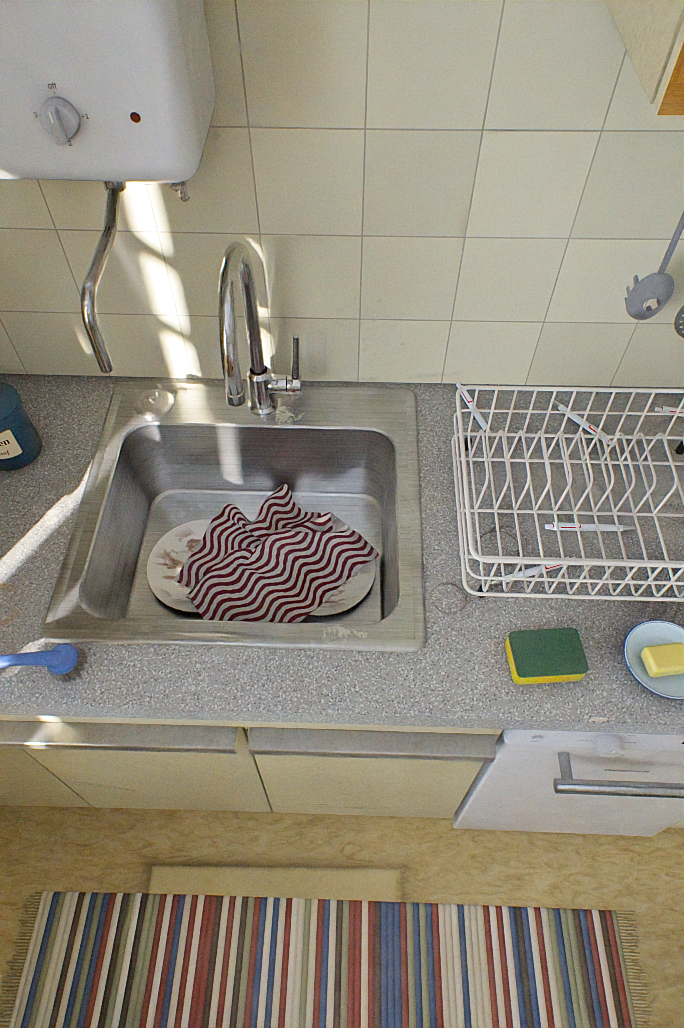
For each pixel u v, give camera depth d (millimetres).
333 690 934
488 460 1132
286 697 929
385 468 1243
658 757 1109
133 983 1509
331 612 1172
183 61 699
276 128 908
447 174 950
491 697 928
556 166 938
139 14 647
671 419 1211
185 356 1230
